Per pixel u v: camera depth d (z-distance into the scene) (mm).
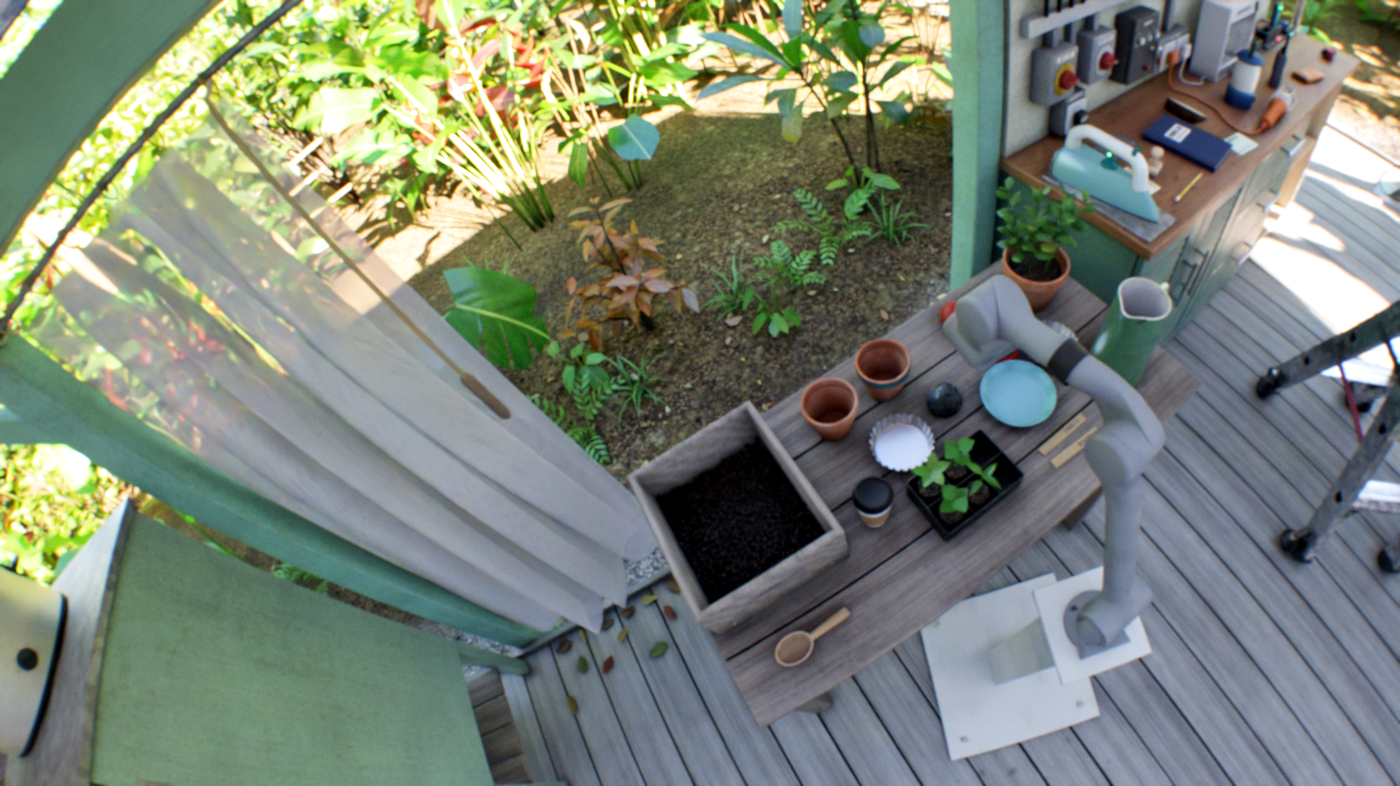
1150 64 1025
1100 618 607
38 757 379
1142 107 1100
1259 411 1335
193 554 758
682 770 1405
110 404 638
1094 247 1027
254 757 637
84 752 365
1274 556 1097
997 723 1199
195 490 768
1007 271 950
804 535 889
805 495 847
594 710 1590
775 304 2458
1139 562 1285
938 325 1058
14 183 340
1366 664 792
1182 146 954
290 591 962
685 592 786
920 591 791
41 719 424
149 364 634
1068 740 1108
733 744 1411
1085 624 628
